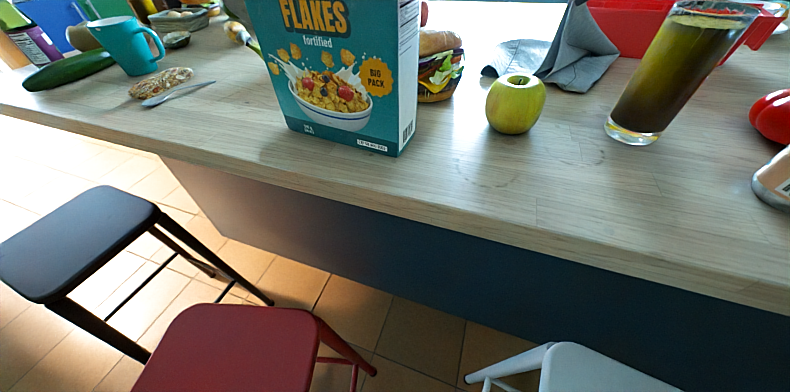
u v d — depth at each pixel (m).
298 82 0.354
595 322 0.792
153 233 0.938
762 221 0.269
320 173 0.354
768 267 0.237
